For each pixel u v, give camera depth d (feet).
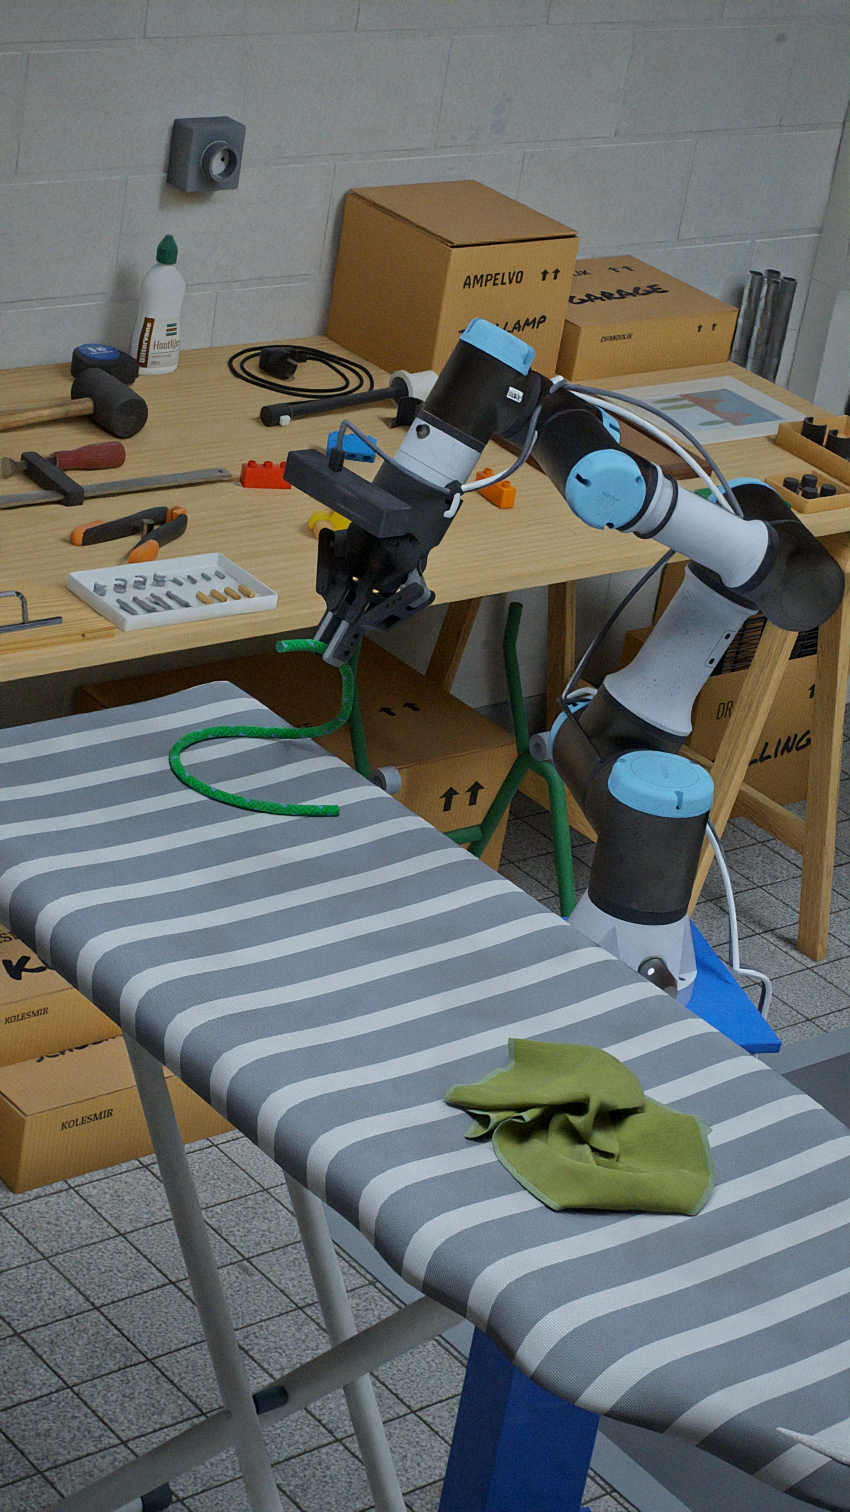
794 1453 6.859
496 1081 7.923
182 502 12.359
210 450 12.898
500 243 13.922
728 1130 7.916
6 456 12.265
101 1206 12.372
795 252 16.213
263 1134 7.739
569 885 13.915
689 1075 8.114
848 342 16.465
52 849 8.626
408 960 8.422
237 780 9.190
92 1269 12.000
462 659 15.946
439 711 14.732
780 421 14.316
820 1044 14.356
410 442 8.806
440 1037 8.098
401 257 13.879
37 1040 12.533
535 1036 8.177
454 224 13.857
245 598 11.612
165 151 13.430
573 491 8.548
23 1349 11.505
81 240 13.351
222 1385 8.837
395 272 13.926
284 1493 11.033
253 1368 11.620
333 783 9.242
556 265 14.053
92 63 13.005
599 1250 7.359
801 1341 7.174
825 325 16.340
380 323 14.061
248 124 13.645
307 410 13.321
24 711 14.267
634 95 15.020
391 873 8.830
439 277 13.706
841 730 14.389
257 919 8.488
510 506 12.856
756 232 15.962
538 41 14.492
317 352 14.146
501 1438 9.815
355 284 14.151
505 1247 7.291
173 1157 8.885
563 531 12.726
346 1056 7.935
